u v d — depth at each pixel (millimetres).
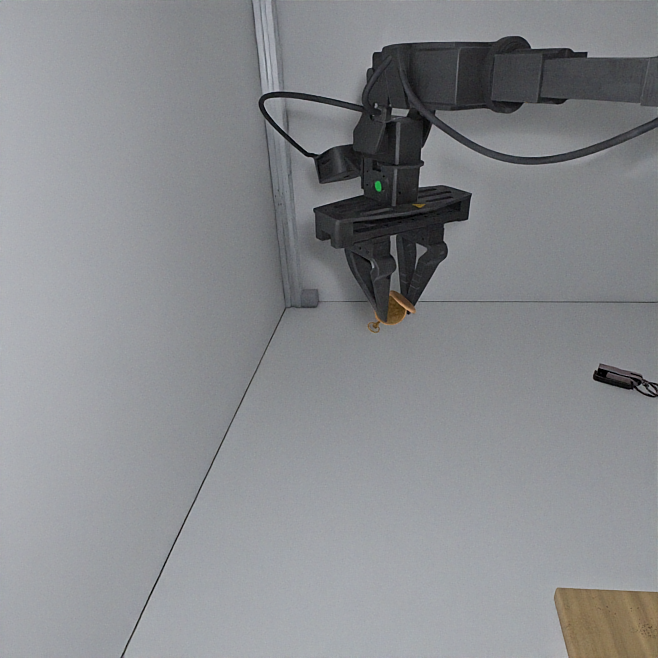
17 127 283
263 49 749
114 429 387
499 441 591
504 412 638
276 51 749
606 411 626
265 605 427
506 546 463
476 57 302
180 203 500
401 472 557
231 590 441
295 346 822
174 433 491
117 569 390
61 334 325
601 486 519
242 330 699
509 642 385
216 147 594
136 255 418
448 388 692
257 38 742
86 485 352
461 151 809
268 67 766
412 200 437
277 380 736
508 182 821
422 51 316
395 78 337
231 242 651
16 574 284
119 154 390
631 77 242
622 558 442
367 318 894
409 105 342
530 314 870
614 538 461
